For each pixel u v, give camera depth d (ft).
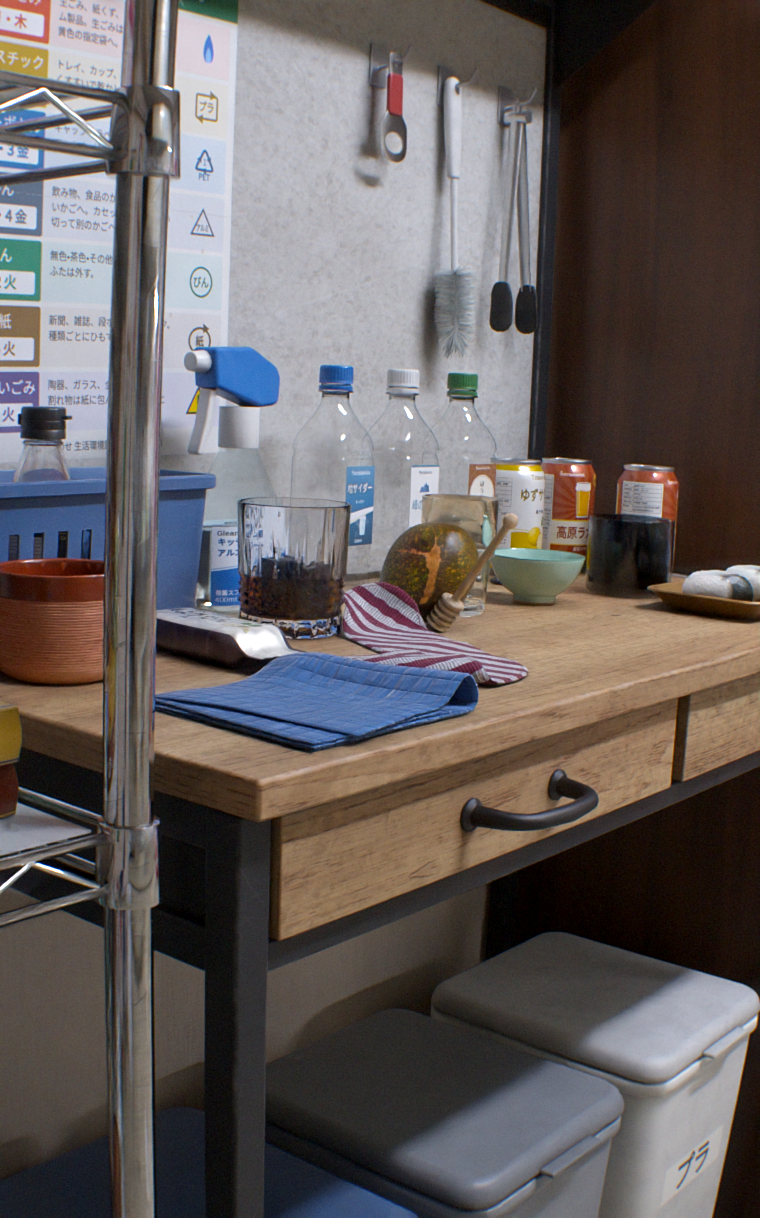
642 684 3.214
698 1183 4.785
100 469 3.678
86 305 3.683
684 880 5.358
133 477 2.089
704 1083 4.613
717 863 5.260
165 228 2.054
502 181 5.027
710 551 5.149
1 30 3.322
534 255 5.246
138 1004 2.238
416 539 3.751
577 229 5.343
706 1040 4.525
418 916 5.400
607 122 5.201
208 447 4.107
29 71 3.411
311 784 2.362
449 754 2.659
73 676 2.869
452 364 4.949
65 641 2.841
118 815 2.179
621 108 5.156
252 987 2.393
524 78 5.044
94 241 3.668
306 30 4.146
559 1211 3.942
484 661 3.285
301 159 4.220
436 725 2.691
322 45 4.210
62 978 4.048
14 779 2.211
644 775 3.366
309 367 4.388
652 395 5.227
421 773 2.601
